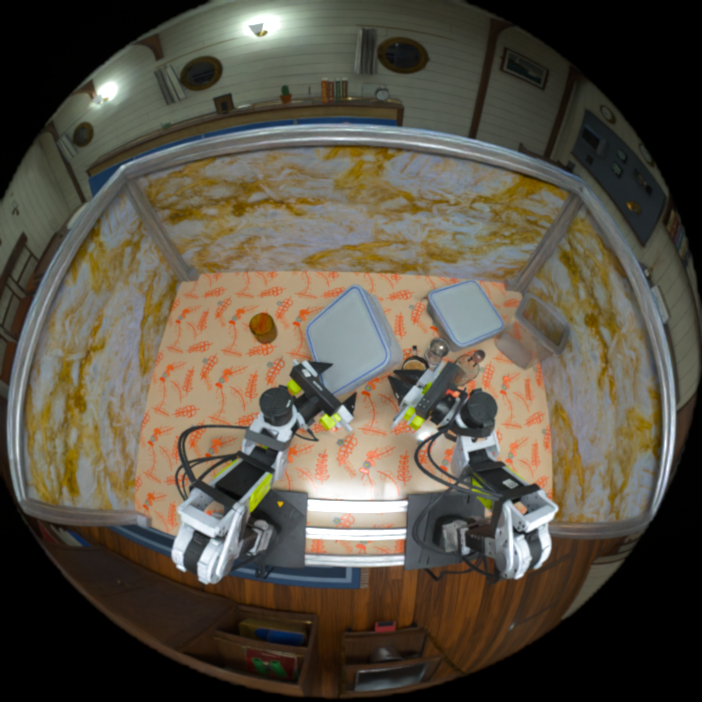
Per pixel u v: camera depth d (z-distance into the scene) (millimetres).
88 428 516
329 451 751
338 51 1205
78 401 491
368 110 1516
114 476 584
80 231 437
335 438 767
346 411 618
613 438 432
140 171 545
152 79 1093
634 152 546
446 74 1289
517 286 952
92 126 1239
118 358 673
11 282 1259
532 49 608
